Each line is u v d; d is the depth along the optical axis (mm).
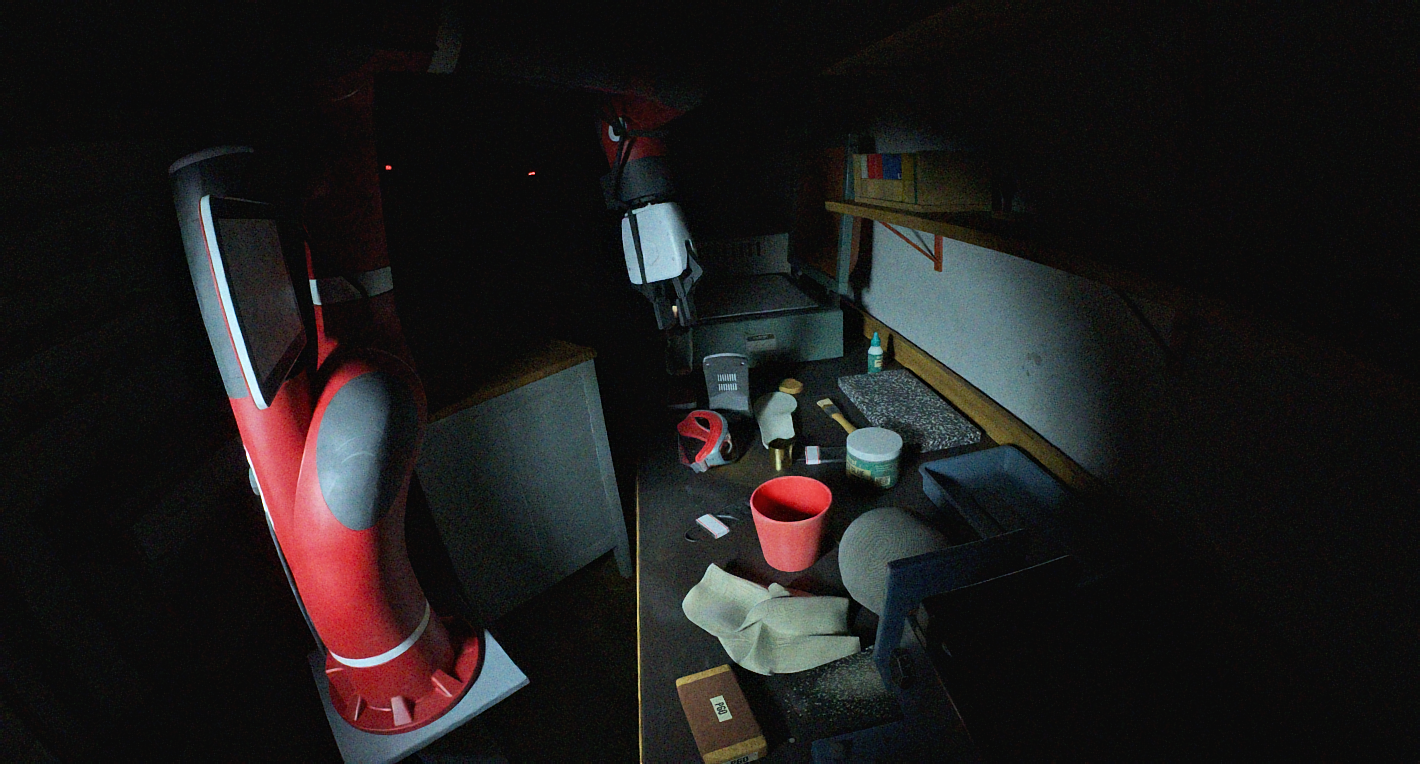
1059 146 644
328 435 416
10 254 872
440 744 558
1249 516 389
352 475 414
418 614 519
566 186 4886
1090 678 248
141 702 1183
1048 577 303
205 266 330
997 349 922
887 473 810
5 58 844
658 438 1076
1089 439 685
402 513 480
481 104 4497
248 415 381
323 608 434
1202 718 330
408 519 2401
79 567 1090
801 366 1357
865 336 1526
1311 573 296
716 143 4145
